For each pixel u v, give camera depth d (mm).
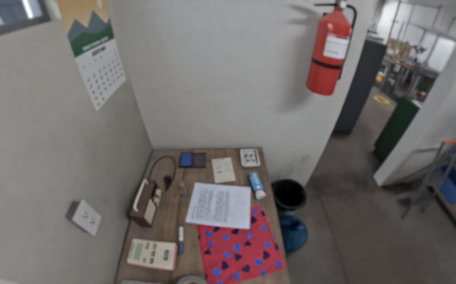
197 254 638
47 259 293
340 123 2252
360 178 1759
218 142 1121
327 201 1583
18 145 265
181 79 837
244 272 584
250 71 822
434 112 984
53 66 353
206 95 902
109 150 650
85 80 494
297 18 650
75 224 408
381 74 3809
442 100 901
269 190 865
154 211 759
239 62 791
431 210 1321
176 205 806
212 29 686
